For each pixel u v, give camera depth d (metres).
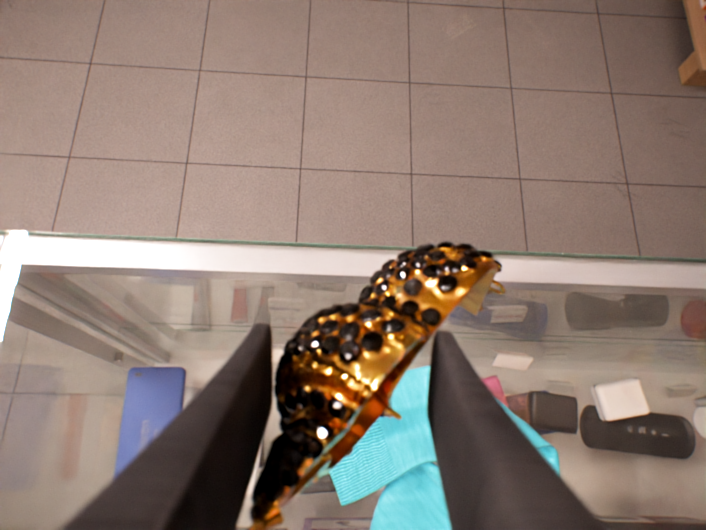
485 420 0.068
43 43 1.692
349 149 1.633
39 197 1.513
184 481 0.055
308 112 1.669
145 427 0.620
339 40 1.774
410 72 1.747
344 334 0.088
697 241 1.600
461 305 0.152
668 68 1.820
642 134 1.721
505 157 1.659
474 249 0.120
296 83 1.704
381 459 0.382
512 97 1.739
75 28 1.720
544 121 1.714
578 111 1.736
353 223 1.548
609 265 0.464
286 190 1.571
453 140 1.668
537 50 1.812
